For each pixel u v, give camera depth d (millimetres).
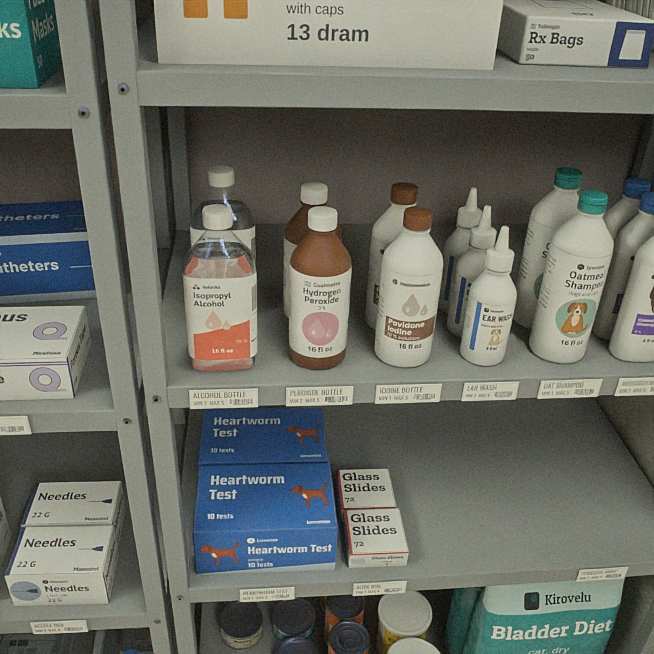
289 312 783
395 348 791
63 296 959
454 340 860
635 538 1042
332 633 1272
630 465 1178
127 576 1012
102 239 661
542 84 623
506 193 1155
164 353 741
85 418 772
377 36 616
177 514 862
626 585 1242
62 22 559
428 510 1077
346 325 786
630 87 631
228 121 1051
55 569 939
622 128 1113
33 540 979
